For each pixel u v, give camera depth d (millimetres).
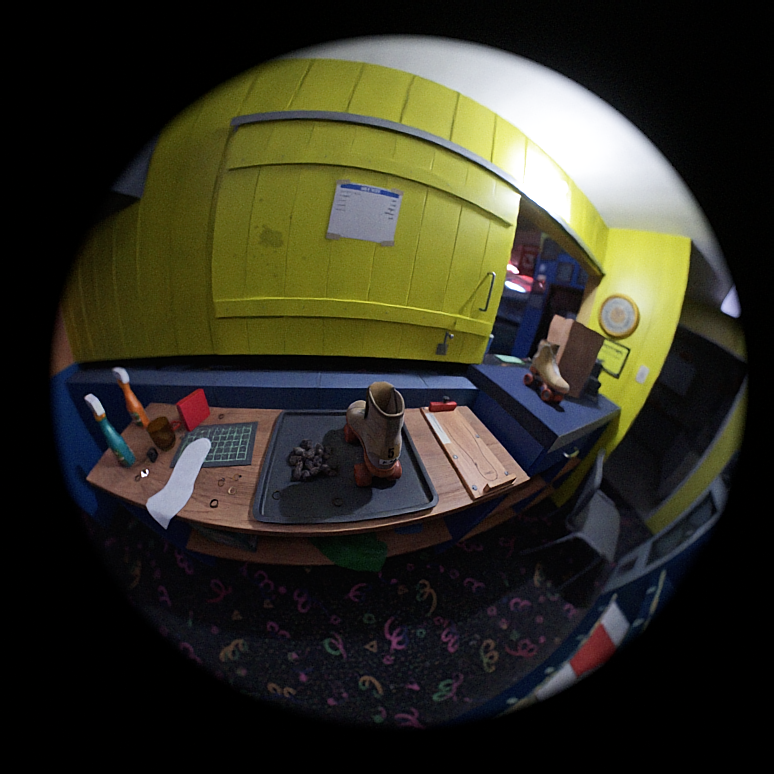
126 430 253
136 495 153
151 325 377
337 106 216
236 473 350
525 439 570
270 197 351
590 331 604
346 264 540
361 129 288
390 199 458
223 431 441
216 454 367
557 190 441
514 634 381
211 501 261
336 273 546
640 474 1386
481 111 268
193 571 382
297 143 268
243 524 255
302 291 542
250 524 262
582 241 653
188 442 355
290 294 534
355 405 515
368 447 360
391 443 335
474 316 753
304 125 230
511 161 425
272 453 426
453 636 436
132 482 166
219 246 369
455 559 867
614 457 1779
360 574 739
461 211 521
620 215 463
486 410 774
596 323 988
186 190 210
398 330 702
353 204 442
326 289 563
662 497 787
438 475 485
